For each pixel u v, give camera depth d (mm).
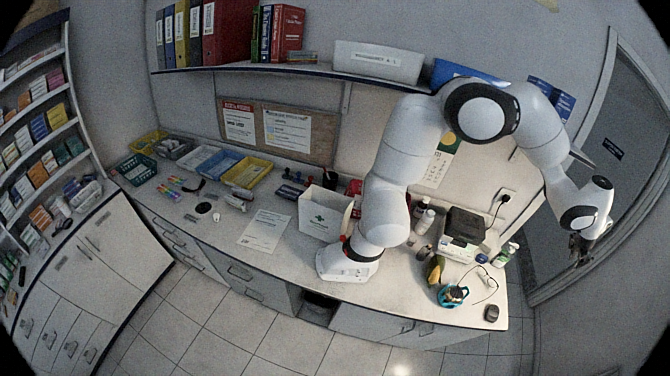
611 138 773
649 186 366
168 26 534
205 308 1222
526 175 738
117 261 850
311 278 695
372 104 808
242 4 547
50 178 468
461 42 538
